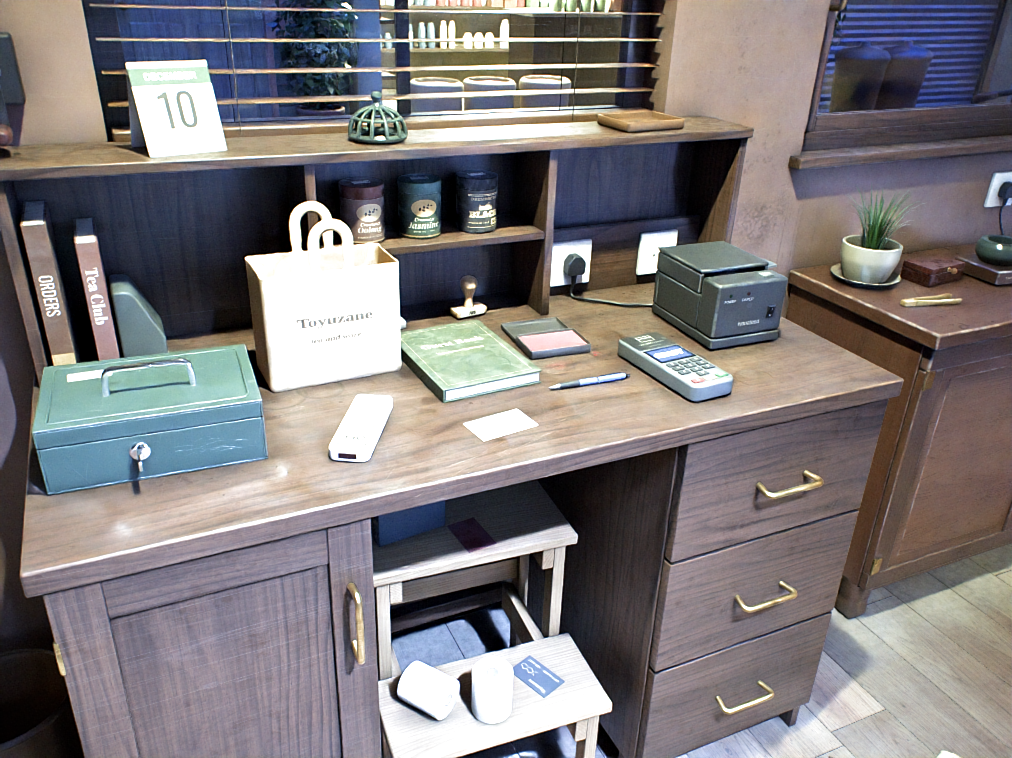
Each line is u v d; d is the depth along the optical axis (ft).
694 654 4.756
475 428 3.837
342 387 4.163
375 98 4.340
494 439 3.758
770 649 5.064
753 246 6.244
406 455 3.613
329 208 4.725
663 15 5.296
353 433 3.637
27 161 3.716
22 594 4.970
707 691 4.967
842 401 4.326
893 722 5.752
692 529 4.292
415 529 4.811
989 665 6.264
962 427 6.032
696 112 5.542
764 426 4.156
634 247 5.524
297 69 4.550
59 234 4.210
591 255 5.406
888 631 6.538
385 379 4.258
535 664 4.987
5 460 4.606
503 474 3.570
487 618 6.504
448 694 4.573
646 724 4.859
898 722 5.754
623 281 5.603
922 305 5.824
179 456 3.397
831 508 4.724
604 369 4.450
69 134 4.089
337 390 4.133
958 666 6.241
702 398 4.128
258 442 3.501
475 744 4.480
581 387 4.251
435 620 6.417
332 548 3.386
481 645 6.247
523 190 5.040
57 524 3.109
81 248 3.875
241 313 4.764
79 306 4.389
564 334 4.737
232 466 3.492
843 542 4.915
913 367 5.644
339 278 3.994
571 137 4.710
